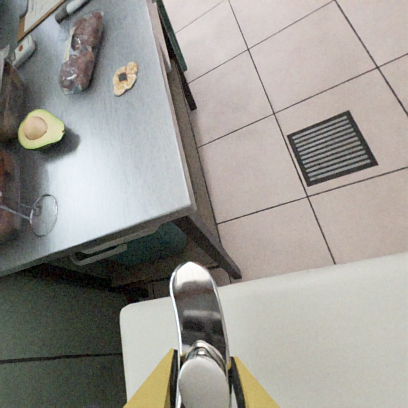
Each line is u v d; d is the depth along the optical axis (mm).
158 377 118
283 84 1131
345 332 232
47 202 494
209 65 1359
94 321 898
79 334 815
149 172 388
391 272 227
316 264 911
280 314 260
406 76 915
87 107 504
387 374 213
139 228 391
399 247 815
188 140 938
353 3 1067
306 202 974
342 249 885
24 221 517
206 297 137
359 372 221
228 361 128
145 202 378
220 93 1283
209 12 1448
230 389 125
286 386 244
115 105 464
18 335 627
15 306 642
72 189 467
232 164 1160
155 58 441
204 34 1428
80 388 758
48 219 481
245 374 119
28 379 619
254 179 1094
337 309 239
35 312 690
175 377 127
